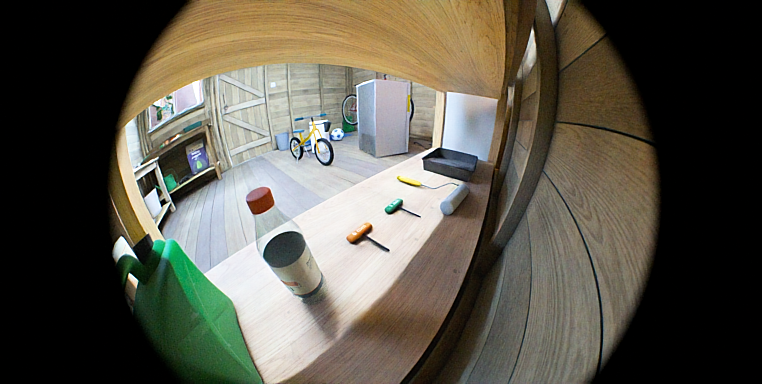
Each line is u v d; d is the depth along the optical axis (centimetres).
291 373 11.9
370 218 48.1
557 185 16.6
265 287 25.7
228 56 10.7
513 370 6.0
